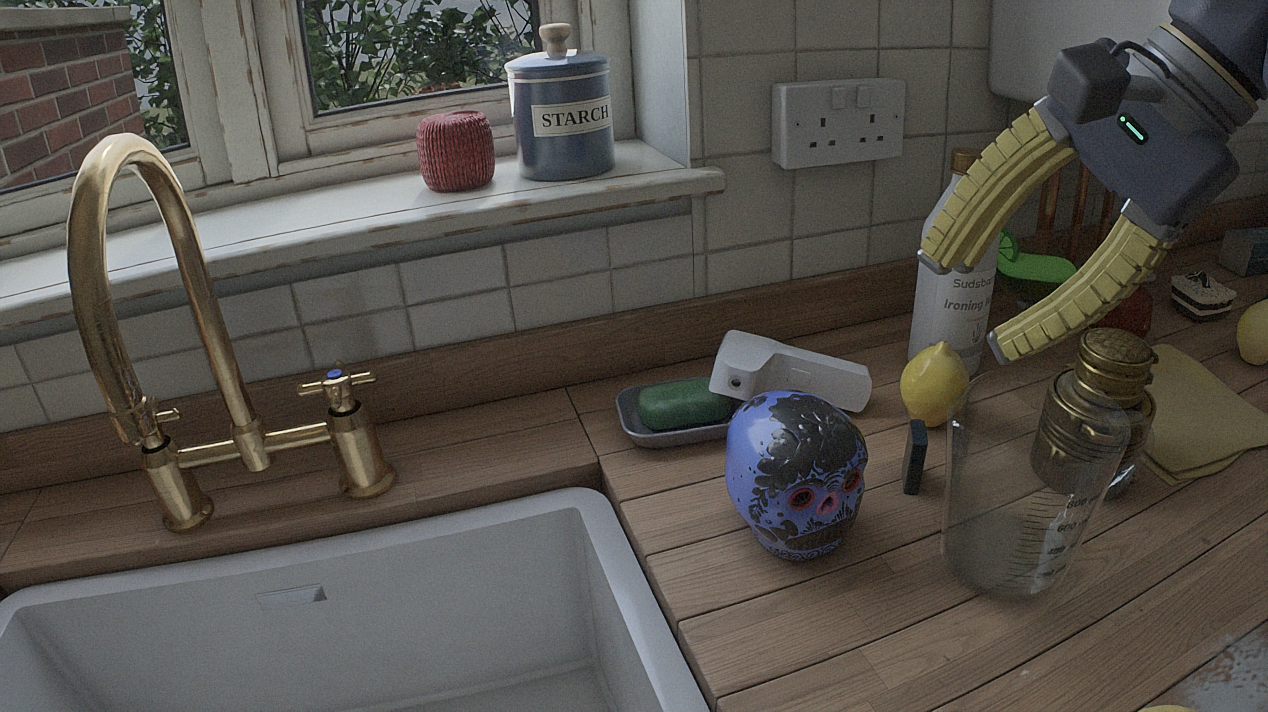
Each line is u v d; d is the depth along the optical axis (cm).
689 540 54.7
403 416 71.5
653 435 63.5
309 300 64.6
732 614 47.7
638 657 47.8
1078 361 53.4
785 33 67.6
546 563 63.9
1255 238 90.1
